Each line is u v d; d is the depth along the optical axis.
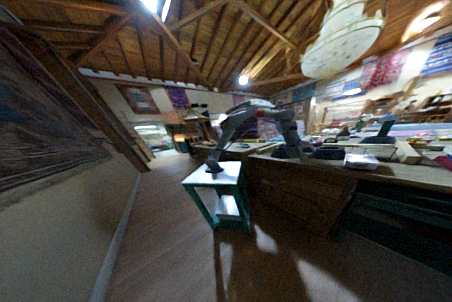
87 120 1.503
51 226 0.508
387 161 0.375
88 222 0.678
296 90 6.247
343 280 0.468
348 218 0.582
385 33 3.286
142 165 2.432
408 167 0.320
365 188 0.572
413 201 0.456
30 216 0.466
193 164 2.681
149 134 6.241
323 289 0.451
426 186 0.251
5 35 1.004
